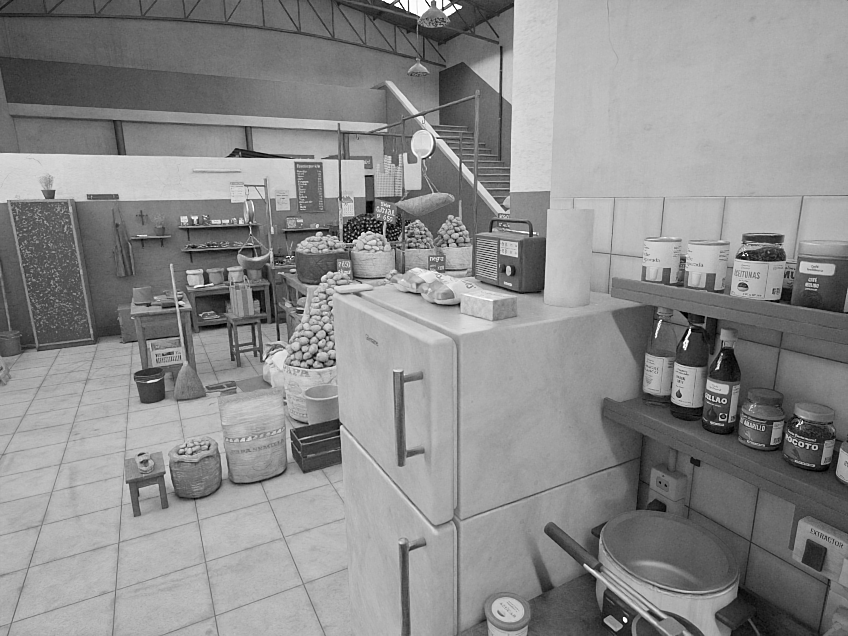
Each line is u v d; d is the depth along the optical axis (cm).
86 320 659.2
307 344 413.9
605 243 140.4
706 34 109.3
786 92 97.4
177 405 466.9
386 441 123.5
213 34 1440.3
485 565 114.7
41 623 227.3
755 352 108.4
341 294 144.1
